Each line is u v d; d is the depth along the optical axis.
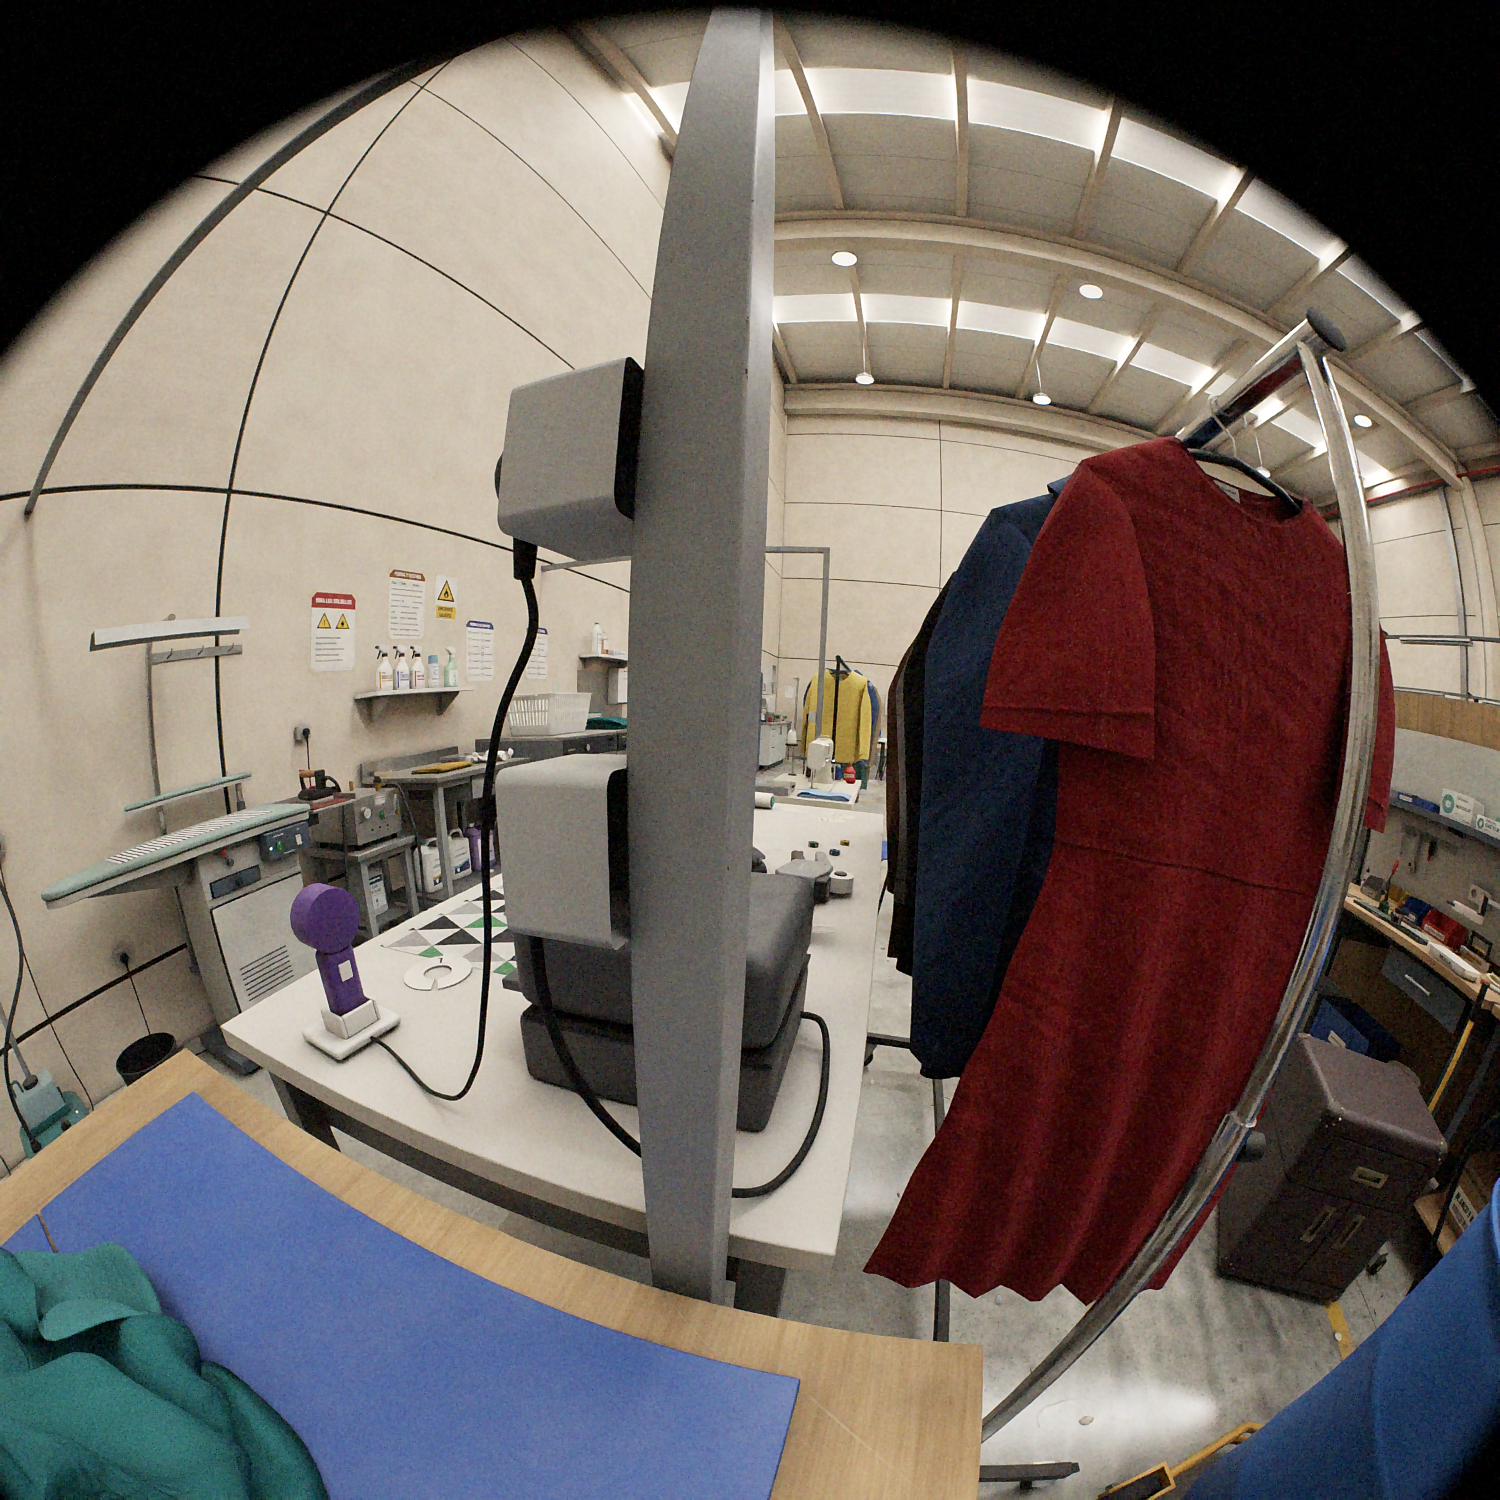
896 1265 0.635
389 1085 0.451
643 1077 0.248
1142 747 0.338
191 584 1.314
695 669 0.178
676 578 0.167
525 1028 0.458
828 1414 0.220
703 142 0.067
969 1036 0.624
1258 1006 0.394
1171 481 0.255
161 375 0.571
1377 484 3.223
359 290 1.136
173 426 0.811
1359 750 0.179
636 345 3.753
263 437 1.273
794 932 0.438
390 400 1.817
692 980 0.222
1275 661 0.282
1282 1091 1.016
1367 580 0.133
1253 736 0.317
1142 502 0.276
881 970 2.743
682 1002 0.227
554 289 2.390
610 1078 0.451
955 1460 0.184
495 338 2.220
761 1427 0.210
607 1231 0.485
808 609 11.851
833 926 0.806
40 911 0.976
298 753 2.168
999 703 0.391
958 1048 0.635
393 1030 0.533
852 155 1.963
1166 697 0.332
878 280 5.076
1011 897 0.561
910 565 10.814
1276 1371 0.610
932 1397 0.223
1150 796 0.366
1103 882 0.412
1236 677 0.304
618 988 0.414
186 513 1.125
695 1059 0.236
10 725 0.702
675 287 0.117
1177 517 0.267
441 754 3.156
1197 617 0.295
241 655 1.698
